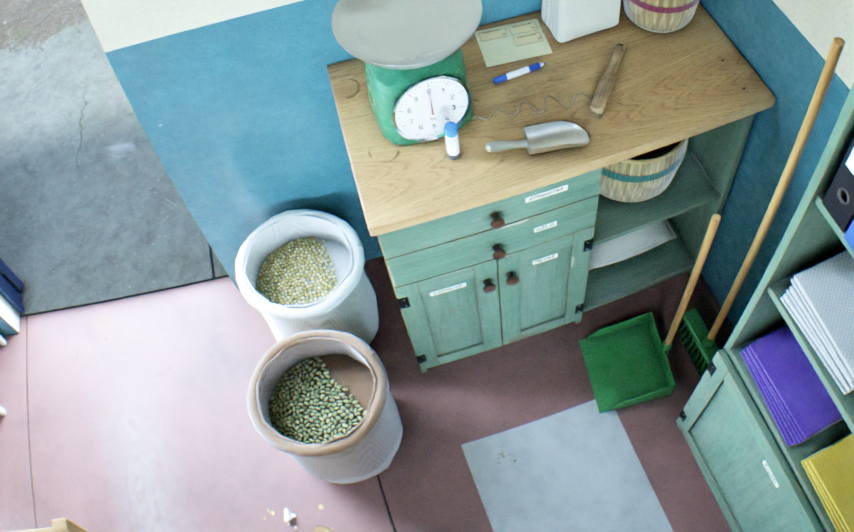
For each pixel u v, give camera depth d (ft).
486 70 5.554
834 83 4.514
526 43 5.754
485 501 5.513
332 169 6.430
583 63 5.577
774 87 5.255
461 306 5.769
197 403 6.153
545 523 5.330
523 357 6.636
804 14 4.702
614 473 5.666
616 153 4.920
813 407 4.016
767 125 5.460
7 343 6.379
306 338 5.429
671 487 5.510
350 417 5.240
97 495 5.222
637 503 5.419
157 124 5.421
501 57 5.650
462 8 4.880
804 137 4.156
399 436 5.676
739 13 5.523
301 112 5.873
